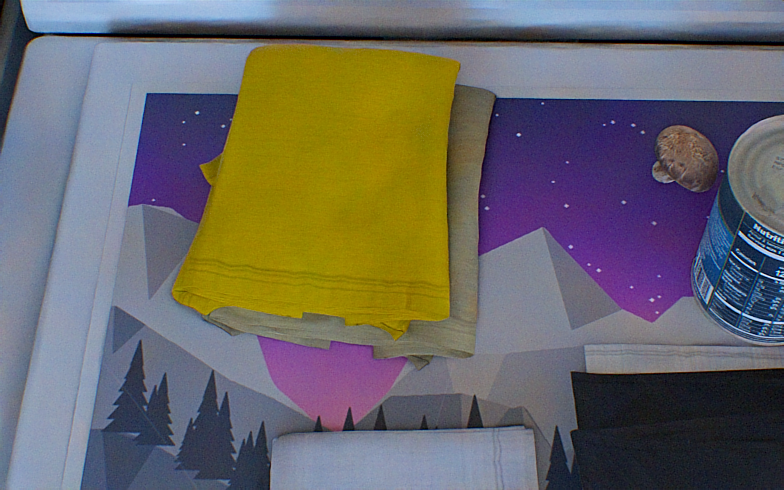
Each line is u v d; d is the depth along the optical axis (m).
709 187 0.830
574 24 0.942
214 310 0.788
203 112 0.888
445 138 0.834
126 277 0.815
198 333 0.792
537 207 0.842
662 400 0.754
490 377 0.773
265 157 0.838
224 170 0.833
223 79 0.908
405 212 0.813
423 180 0.821
